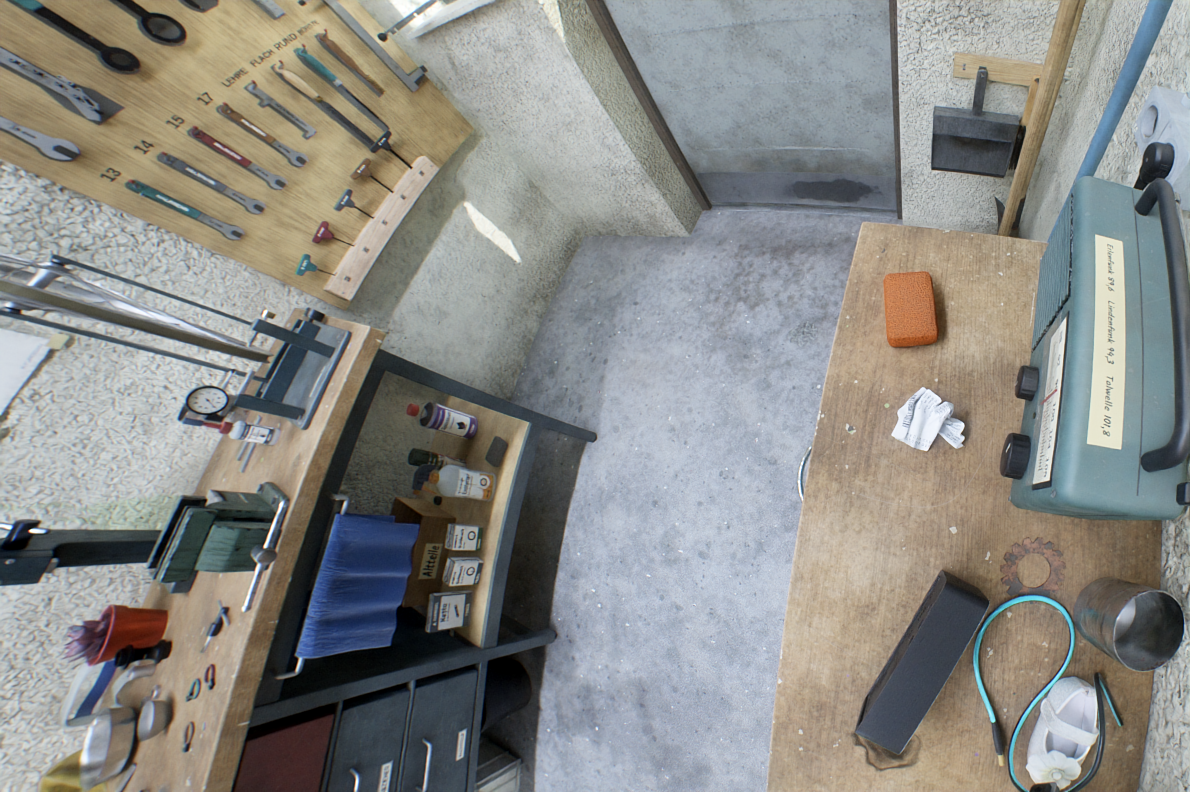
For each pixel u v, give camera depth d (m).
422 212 0.781
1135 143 0.502
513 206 1.166
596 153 1.122
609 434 1.240
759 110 1.188
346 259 0.536
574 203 1.384
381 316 0.691
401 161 0.654
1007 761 0.243
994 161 1.068
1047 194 1.020
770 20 0.884
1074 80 0.794
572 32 0.731
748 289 1.494
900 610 0.325
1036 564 0.343
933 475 0.377
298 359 0.359
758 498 1.186
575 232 1.551
